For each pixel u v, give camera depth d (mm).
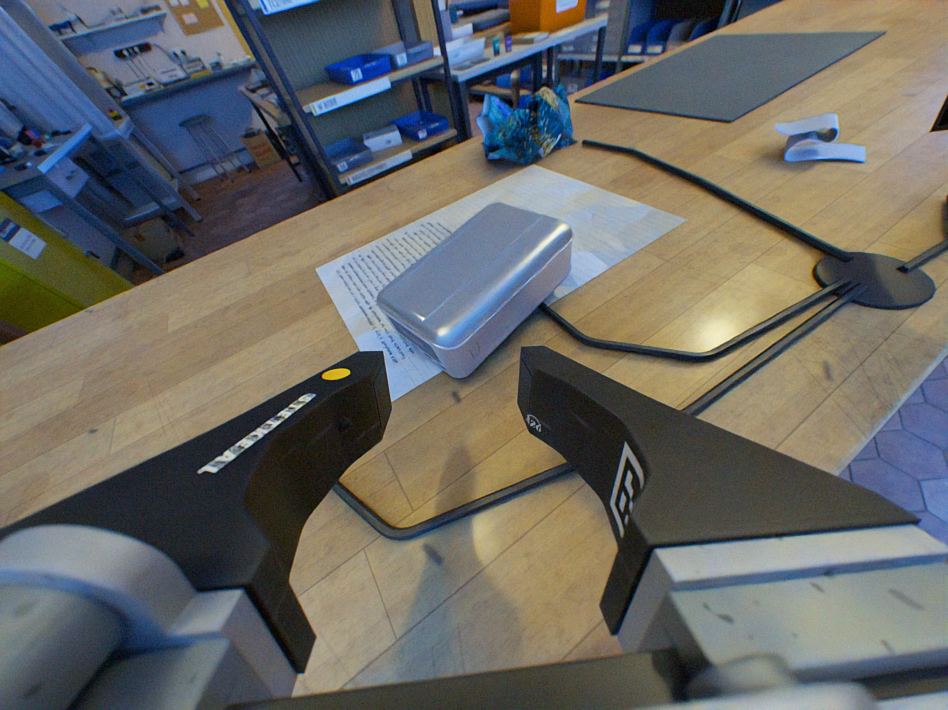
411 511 153
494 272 176
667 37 2398
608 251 247
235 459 53
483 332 174
